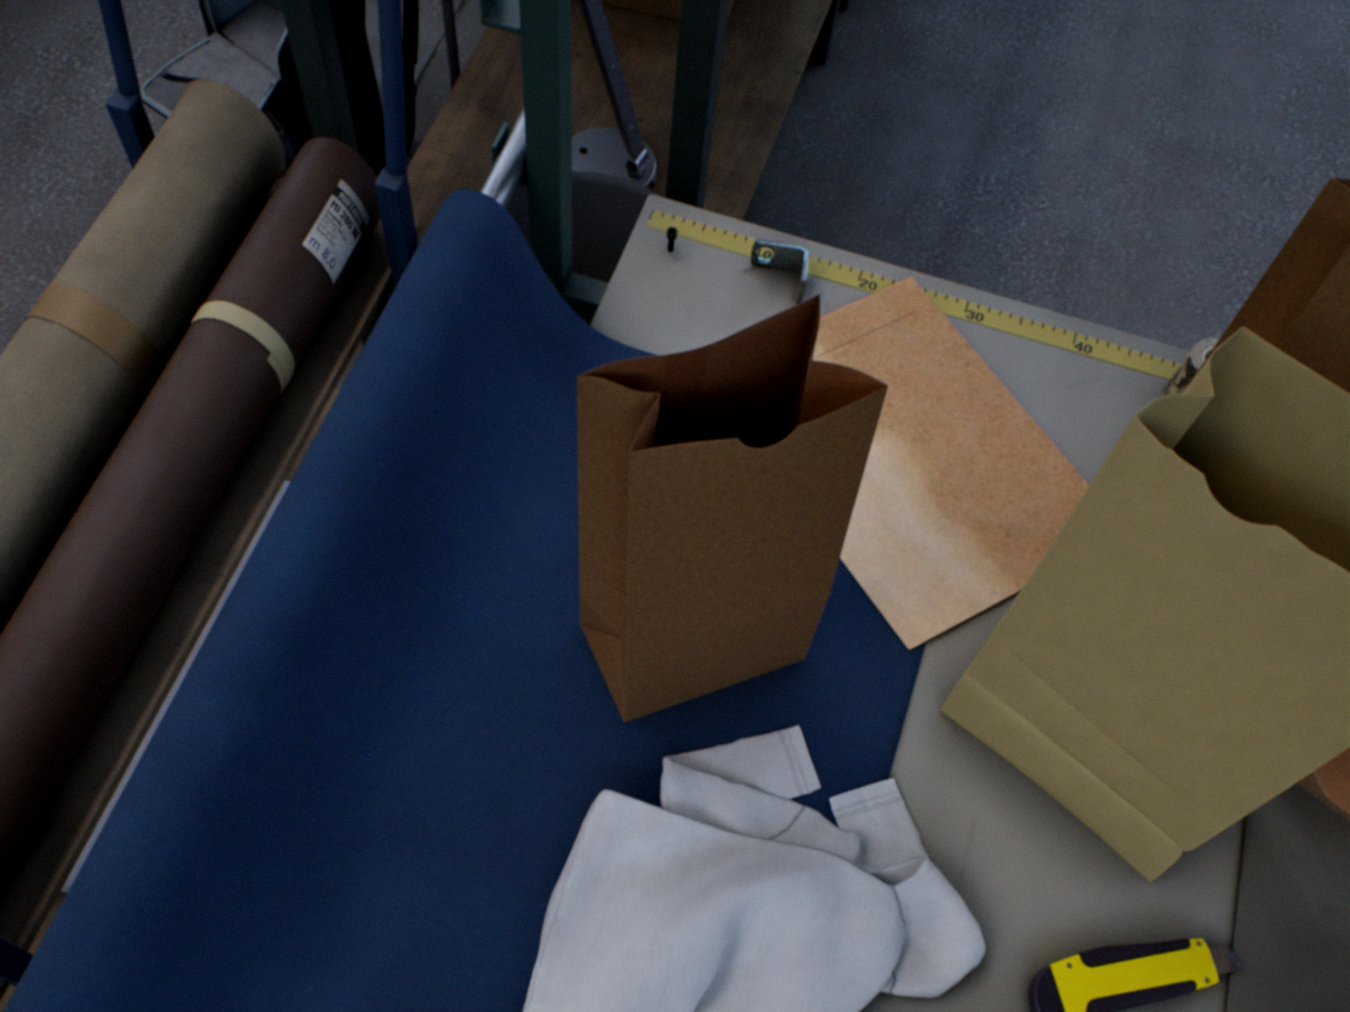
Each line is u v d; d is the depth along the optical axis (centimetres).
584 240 150.0
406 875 78.7
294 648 73.7
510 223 87.6
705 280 99.6
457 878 78.9
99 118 217.3
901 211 219.5
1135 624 65.8
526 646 85.5
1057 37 239.4
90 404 119.2
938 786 83.6
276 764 73.5
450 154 191.6
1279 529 55.0
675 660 78.2
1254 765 66.9
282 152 137.8
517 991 76.4
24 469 114.3
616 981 73.8
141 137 134.0
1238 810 70.5
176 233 125.9
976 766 84.4
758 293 99.4
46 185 210.7
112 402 121.5
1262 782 67.4
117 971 65.2
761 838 80.2
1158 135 230.6
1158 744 71.4
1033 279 215.1
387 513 79.6
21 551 115.0
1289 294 74.5
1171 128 231.5
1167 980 77.5
